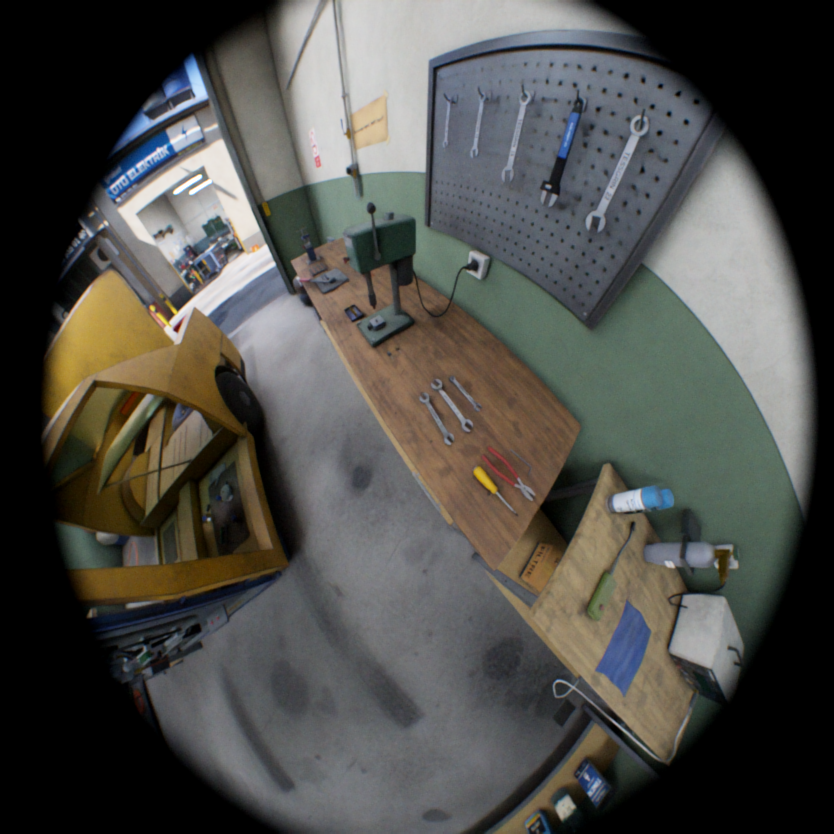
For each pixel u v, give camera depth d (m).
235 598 0.497
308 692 0.604
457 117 0.298
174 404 1.078
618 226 0.227
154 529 0.593
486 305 0.761
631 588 0.341
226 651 0.573
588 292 0.380
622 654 0.243
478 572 1.091
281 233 1.805
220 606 0.415
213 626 0.358
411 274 0.655
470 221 0.563
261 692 0.504
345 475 1.352
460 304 0.890
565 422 0.622
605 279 0.322
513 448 0.574
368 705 0.627
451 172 0.457
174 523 0.695
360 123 0.508
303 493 1.263
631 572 0.366
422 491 1.332
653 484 0.405
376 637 0.872
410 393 0.648
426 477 0.529
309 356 1.870
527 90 0.152
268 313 2.315
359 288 0.952
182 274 3.052
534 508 0.491
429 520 1.245
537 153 0.254
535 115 0.188
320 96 0.457
